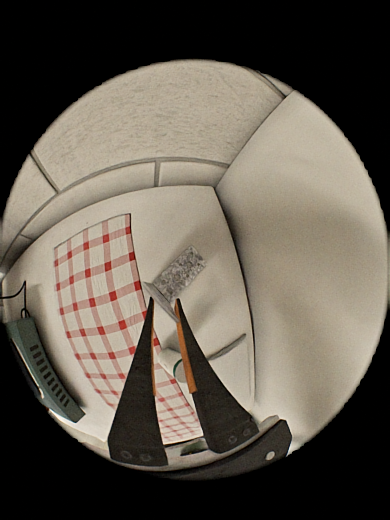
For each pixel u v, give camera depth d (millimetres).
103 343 122
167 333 160
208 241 200
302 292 113
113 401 94
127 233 158
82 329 112
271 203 131
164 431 101
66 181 65
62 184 62
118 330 135
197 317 177
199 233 196
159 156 128
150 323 74
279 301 158
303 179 67
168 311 80
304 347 100
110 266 144
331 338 54
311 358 80
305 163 51
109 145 67
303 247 102
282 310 152
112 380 110
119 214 157
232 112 54
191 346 65
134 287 153
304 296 109
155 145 104
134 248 161
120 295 144
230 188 202
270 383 164
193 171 183
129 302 147
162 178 181
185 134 96
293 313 129
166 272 169
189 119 70
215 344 180
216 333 183
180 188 198
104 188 138
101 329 125
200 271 188
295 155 57
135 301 150
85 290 125
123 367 125
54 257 101
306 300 106
